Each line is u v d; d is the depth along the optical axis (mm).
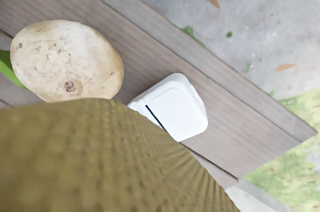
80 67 134
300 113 929
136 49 192
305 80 836
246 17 749
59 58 126
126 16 175
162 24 172
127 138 51
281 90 885
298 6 693
